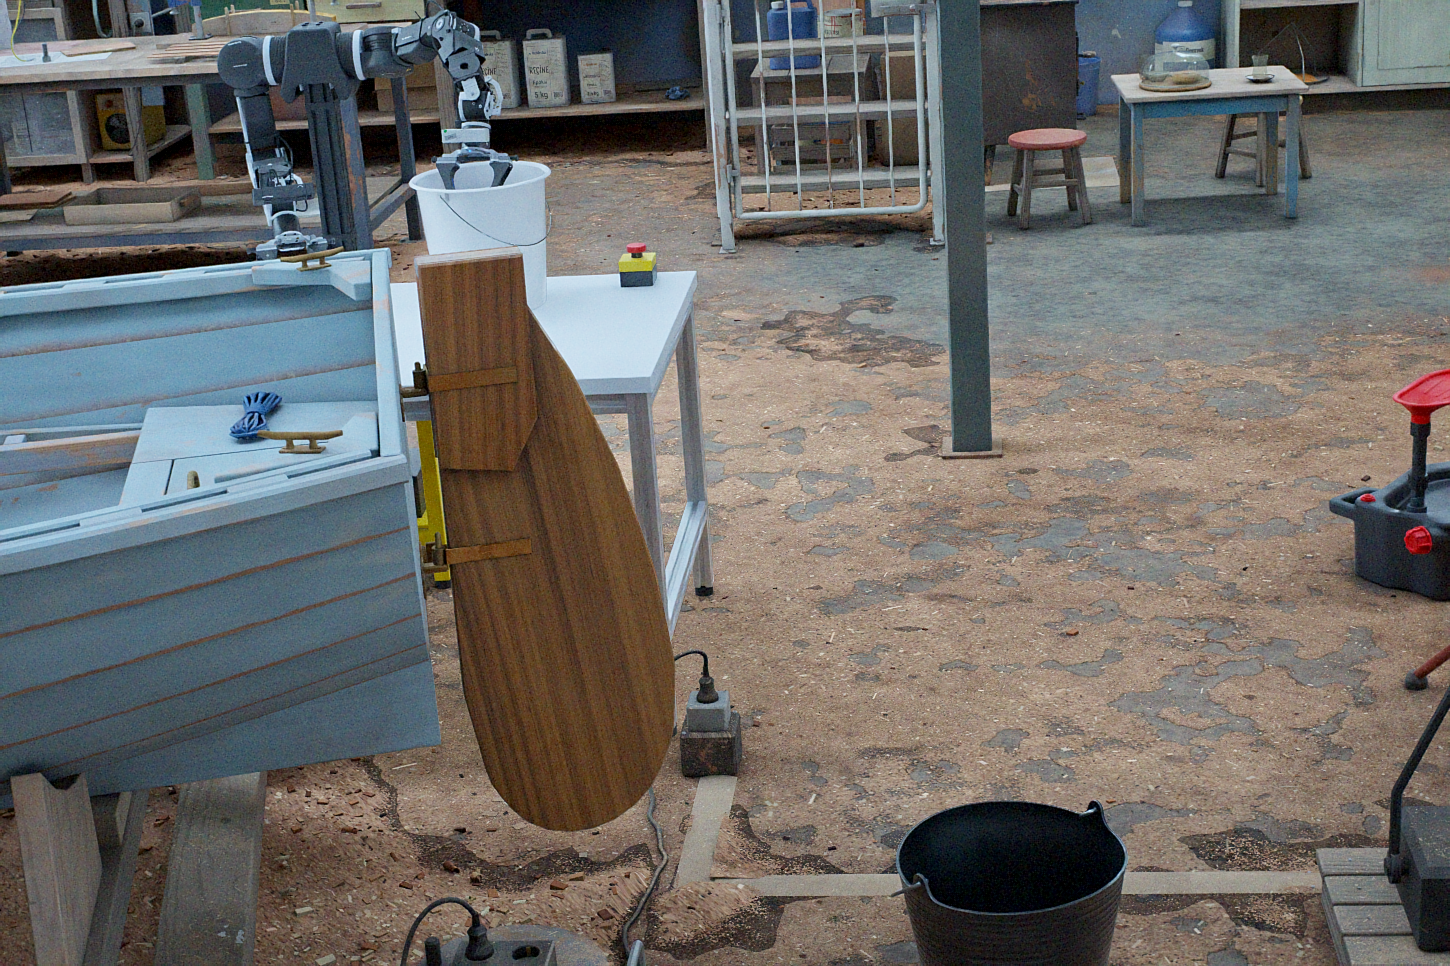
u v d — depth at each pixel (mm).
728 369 6379
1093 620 4506
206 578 2681
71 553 2550
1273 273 6983
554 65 9497
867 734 4081
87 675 2723
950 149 5267
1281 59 9780
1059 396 5930
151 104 9620
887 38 7457
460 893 3607
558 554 3366
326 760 3389
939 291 7047
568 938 3213
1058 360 6245
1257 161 8129
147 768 3346
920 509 5183
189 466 3412
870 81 9143
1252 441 5482
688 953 3406
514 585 3365
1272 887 3468
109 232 7627
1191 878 3507
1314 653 4285
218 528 2608
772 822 3785
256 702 2949
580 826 3520
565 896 3569
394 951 3434
